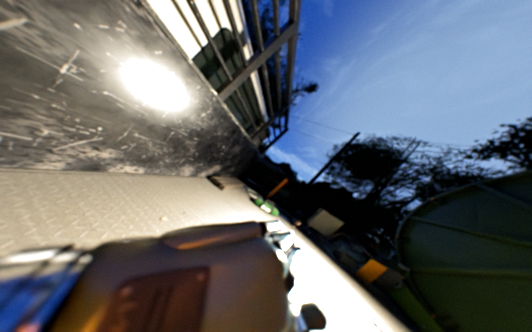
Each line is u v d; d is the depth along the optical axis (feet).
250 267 0.242
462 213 4.318
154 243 0.235
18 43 0.893
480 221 3.843
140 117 1.752
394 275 3.801
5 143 1.163
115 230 1.298
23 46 0.911
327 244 5.446
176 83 1.743
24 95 1.053
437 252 3.994
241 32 2.285
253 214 3.842
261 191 12.505
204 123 2.633
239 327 0.193
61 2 0.889
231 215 2.996
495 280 2.896
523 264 2.804
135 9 1.107
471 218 4.047
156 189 2.304
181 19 1.651
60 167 1.563
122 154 1.959
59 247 0.185
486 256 3.251
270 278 0.244
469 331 2.652
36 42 0.931
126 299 0.166
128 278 0.180
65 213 1.192
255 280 0.232
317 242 4.891
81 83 1.203
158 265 0.205
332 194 19.862
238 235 0.289
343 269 3.824
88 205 1.376
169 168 2.926
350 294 2.722
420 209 5.465
